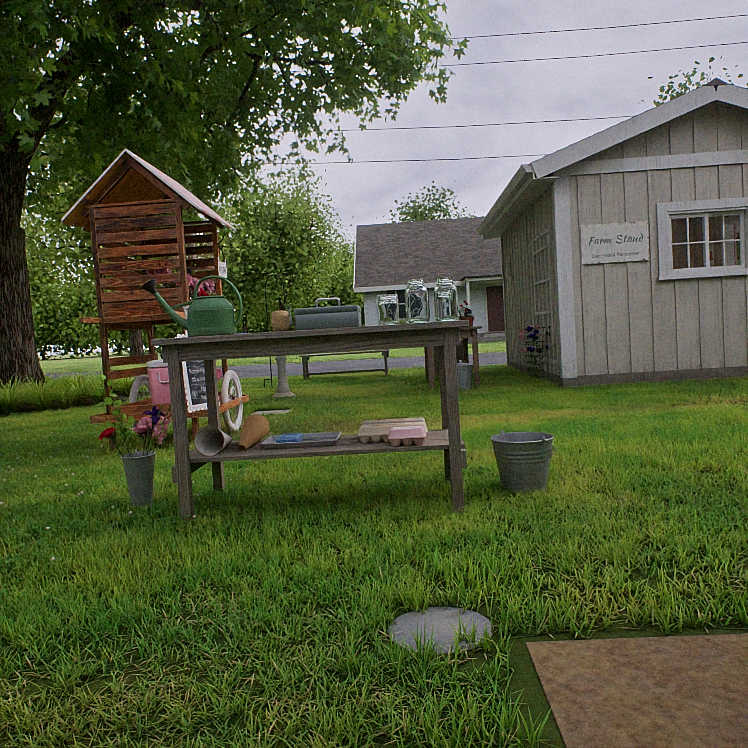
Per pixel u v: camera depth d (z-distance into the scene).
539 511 2.573
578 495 2.786
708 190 7.223
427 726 1.197
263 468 3.603
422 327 2.584
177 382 2.669
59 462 4.308
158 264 4.568
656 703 1.263
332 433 3.050
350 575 1.984
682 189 7.234
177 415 2.677
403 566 2.041
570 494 2.774
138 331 29.283
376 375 11.293
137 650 1.627
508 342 11.144
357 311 2.607
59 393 8.411
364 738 1.217
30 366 9.411
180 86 7.156
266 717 1.291
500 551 2.179
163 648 1.629
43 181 13.239
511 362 10.970
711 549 2.049
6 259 9.202
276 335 2.610
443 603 1.794
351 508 2.713
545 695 1.319
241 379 12.523
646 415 4.728
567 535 2.197
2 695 1.442
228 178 10.464
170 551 2.357
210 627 1.696
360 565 2.013
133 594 1.999
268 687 1.413
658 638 1.517
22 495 3.337
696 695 1.281
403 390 8.188
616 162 7.217
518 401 6.032
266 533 2.429
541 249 7.947
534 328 8.385
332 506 2.843
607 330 7.344
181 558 2.302
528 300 9.245
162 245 4.559
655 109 6.918
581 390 6.890
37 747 1.228
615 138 6.954
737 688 1.297
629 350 7.365
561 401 5.908
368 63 9.205
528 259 9.052
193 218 14.327
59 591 2.062
